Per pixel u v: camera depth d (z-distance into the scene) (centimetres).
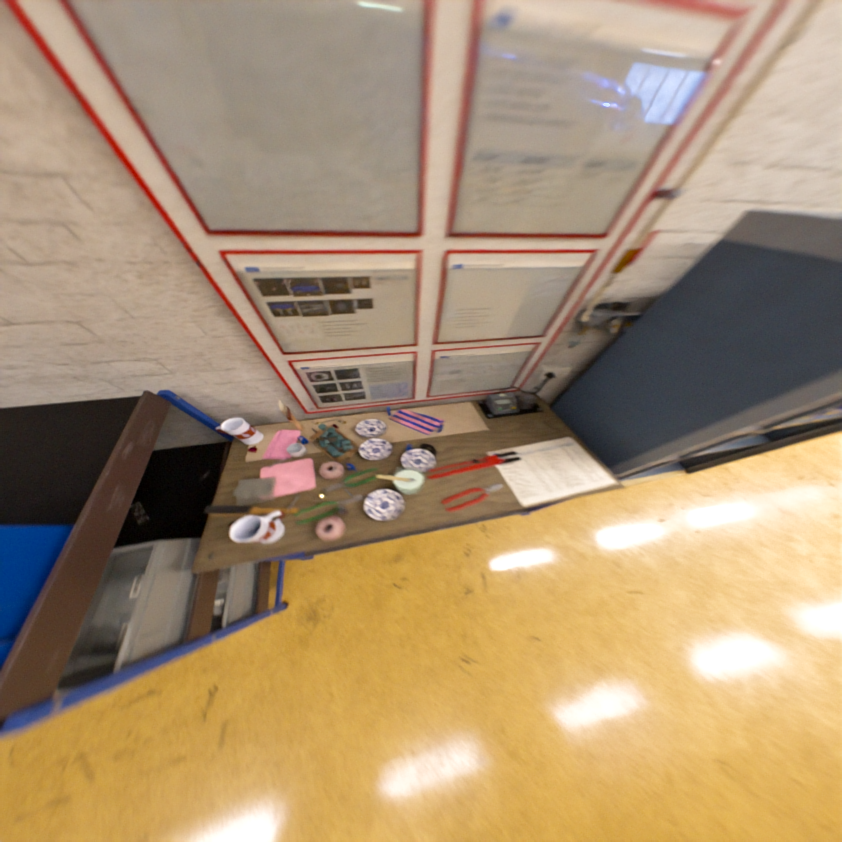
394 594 129.0
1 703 38.3
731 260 61.6
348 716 99.7
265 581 113.3
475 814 85.4
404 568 137.7
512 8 34.1
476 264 65.0
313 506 82.1
